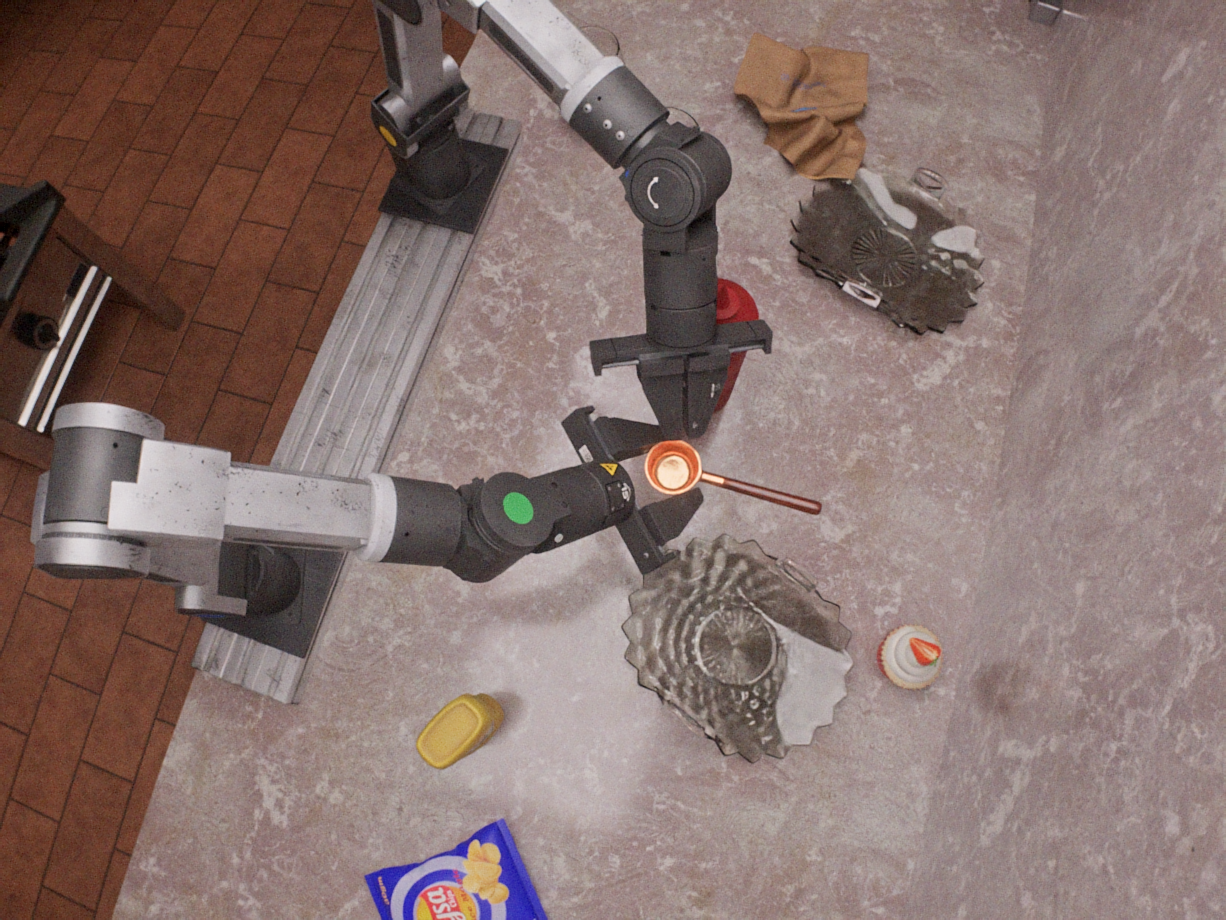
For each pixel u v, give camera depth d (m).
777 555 0.841
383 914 0.727
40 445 1.427
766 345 0.621
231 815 0.774
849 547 0.842
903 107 0.998
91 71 2.012
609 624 0.824
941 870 0.691
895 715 0.794
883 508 0.853
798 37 1.031
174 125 1.944
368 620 0.828
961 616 0.820
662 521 0.629
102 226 1.864
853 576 0.834
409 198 0.914
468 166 0.907
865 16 1.043
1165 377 0.564
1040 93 1.006
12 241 1.863
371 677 0.812
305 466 0.833
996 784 0.647
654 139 0.509
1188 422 0.518
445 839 0.768
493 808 0.776
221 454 0.423
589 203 0.961
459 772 0.786
